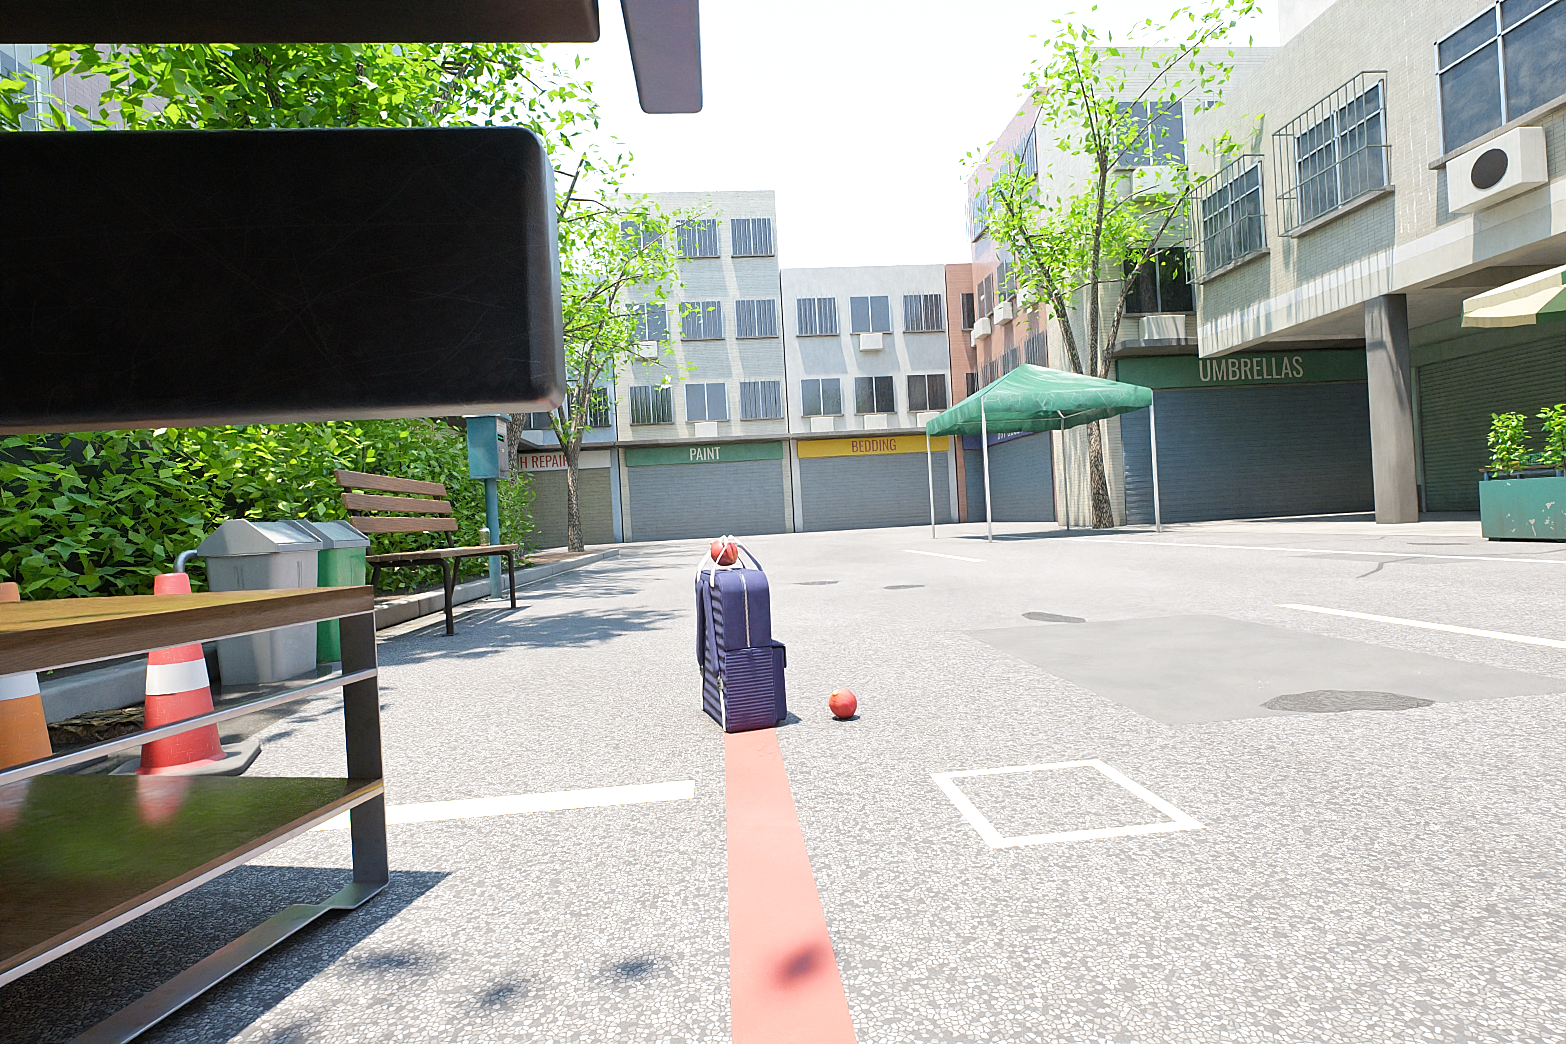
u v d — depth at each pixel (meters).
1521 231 8.328
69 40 0.289
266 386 0.313
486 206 0.321
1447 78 9.039
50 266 0.306
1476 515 11.247
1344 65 10.474
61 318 0.307
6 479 2.649
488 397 0.324
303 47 5.807
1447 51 9.021
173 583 1.751
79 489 3.197
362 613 1.095
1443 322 13.394
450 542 5.207
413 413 0.336
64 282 0.307
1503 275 10.248
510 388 0.323
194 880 0.831
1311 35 11.003
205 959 0.896
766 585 1.869
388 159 0.318
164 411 0.313
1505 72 8.389
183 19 0.281
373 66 6.444
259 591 1.114
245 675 2.870
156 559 3.423
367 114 6.330
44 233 0.306
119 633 0.769
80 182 0.307
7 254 0.305
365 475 4.148
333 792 1.062
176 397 0.311
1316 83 10.963
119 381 0.308
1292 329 11.945
